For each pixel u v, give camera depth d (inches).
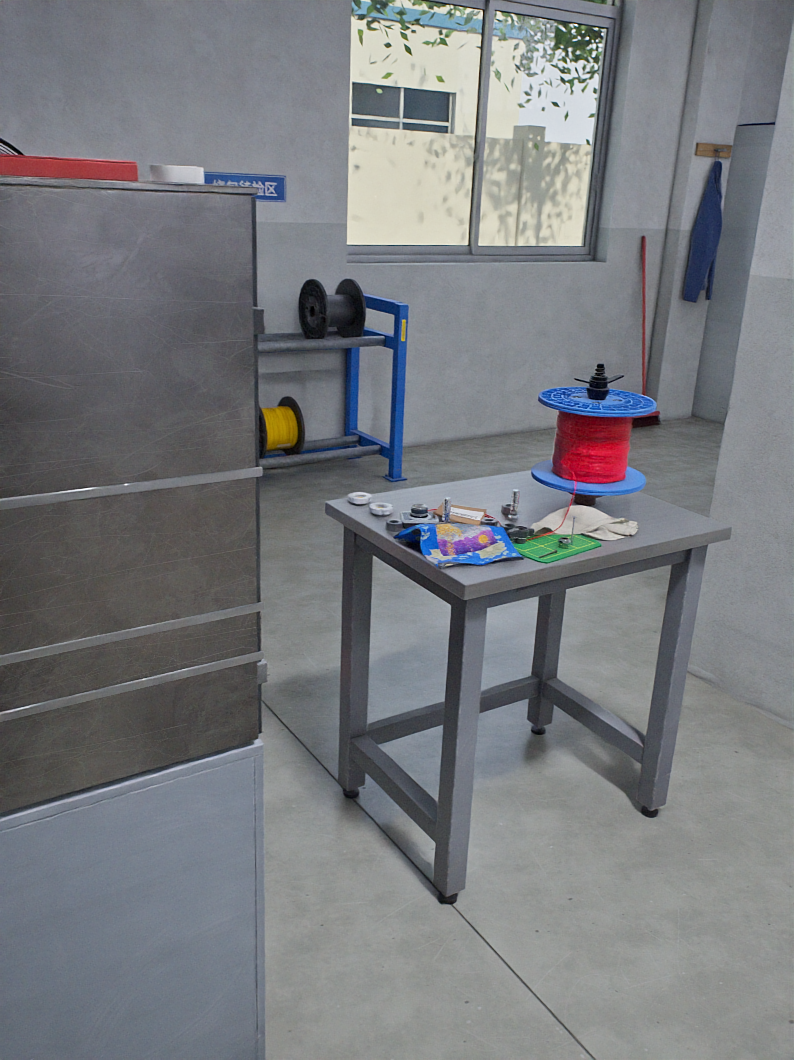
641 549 73.95
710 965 72.54
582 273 223.61
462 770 72.71
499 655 118.98
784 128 95.36
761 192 226.99
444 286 204.27
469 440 220.35
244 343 43.03
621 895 79.25
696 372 248.67
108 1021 51.09
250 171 174.12
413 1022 66.45
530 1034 65.94
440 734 101.24
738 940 75.10
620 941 74.41
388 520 75.27
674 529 77.95
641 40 211.61
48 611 42.09
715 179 227.20
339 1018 66.52
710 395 248.28
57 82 153.19
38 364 38.59
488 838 85.40
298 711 104.47
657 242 233.19
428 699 108.05
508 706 107.31
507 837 85.64
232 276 41.75
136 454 41.97
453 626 69.38
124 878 48.74
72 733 44.59
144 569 43.90
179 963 52.46
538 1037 65.74
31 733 43.50
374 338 181.06
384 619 127.49
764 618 106.21
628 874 81.71
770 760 99.27
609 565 72.54
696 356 246.66
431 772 94.61
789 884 81.48
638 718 106.05
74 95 155.04
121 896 48.99
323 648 118.83
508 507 79.59
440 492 84.87
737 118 234.32
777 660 105.61
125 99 159.25
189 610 45.84
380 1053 64.01
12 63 149.13
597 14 208.44
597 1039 65.81
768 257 98.96
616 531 75.77
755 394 102.75
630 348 239.67
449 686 71.10
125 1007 51.41
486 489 86.28
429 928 74.81
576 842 85.40
